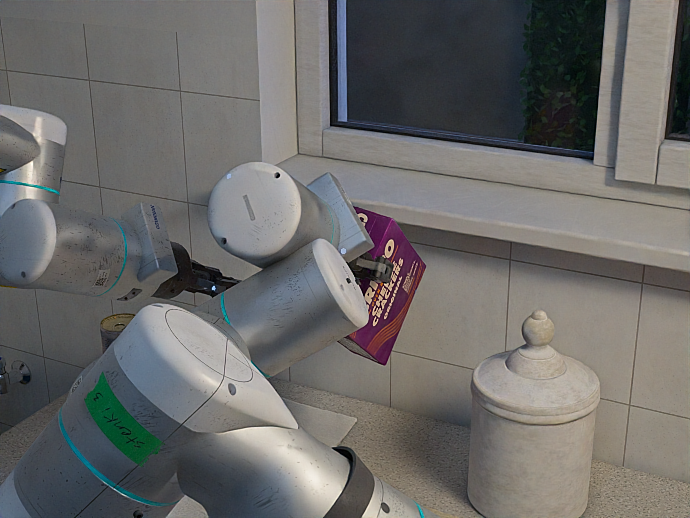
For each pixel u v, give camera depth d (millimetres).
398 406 1785
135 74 1813
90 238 1188
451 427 1715
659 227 1485
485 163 1679
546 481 1424
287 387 1844
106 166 1917
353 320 1023
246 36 1680
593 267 1531
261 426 675
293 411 1752
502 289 1615
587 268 1536
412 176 1718
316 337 1027
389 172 1740
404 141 1736
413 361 1739
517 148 1676
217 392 640
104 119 1881
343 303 1009
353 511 679
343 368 1814
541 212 1549
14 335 2200
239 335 969
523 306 1608
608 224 1498
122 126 1867
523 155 1649
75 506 650
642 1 1459
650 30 1467
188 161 1822
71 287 1199
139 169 1882
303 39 1760
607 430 1611
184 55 1750
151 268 1243
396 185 1674
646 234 1460
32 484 662
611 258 1450
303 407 1766
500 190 1647
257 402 666
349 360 1802
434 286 1671
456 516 1480
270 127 1752
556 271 1562
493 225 1518
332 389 1841
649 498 1526
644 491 1542
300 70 1783
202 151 1800
